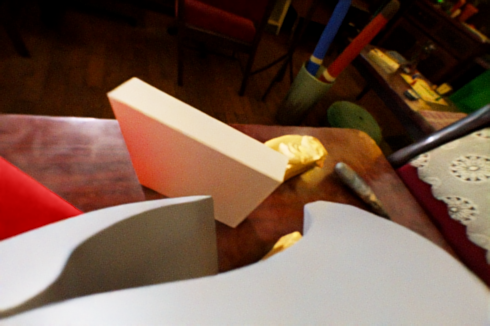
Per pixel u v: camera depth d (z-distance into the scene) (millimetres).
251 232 233
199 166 145
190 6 1002
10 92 855
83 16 1270
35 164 193
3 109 809
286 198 278
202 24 1048
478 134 374
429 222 364
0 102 819
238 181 143
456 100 1497
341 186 332
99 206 193
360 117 916
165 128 122
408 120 946
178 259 68
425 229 350
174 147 136
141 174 195
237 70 1578
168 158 151
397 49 2219
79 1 1240
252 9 974
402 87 1020
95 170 209
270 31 2202
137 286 52
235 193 159
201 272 81
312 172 325
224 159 127
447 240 375
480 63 1709
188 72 1348
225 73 1496
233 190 157
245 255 217
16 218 70
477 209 347
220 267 202
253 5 956
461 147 363
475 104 1203
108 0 1457
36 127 212
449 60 1845
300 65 2056
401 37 2178
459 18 1905
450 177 371
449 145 403
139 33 1384
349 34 2136
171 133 124
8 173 74
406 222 342
